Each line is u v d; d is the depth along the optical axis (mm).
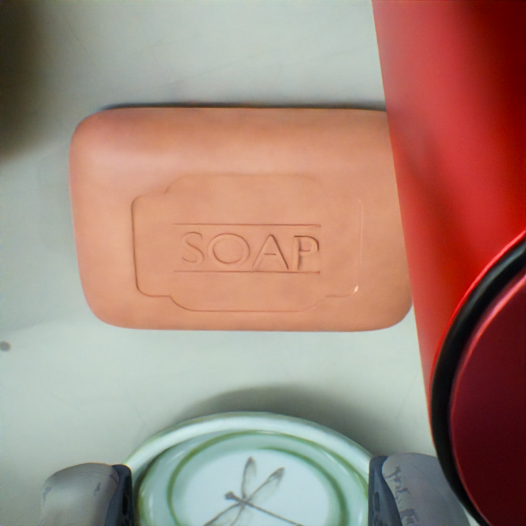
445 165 120
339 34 292
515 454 105
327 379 350
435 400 105
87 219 294
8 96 305
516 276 97
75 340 346
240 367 349
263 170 284
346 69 297
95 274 302
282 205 288
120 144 284
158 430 363
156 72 300
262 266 298
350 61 296
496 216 103
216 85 301
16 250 330
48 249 329
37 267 333
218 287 302
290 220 290
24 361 351
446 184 117
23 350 349
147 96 303
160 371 351
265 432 348
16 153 313
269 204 288
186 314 307
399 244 295
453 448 106
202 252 296
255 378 351
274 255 295
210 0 289
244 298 304
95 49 297
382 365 347
